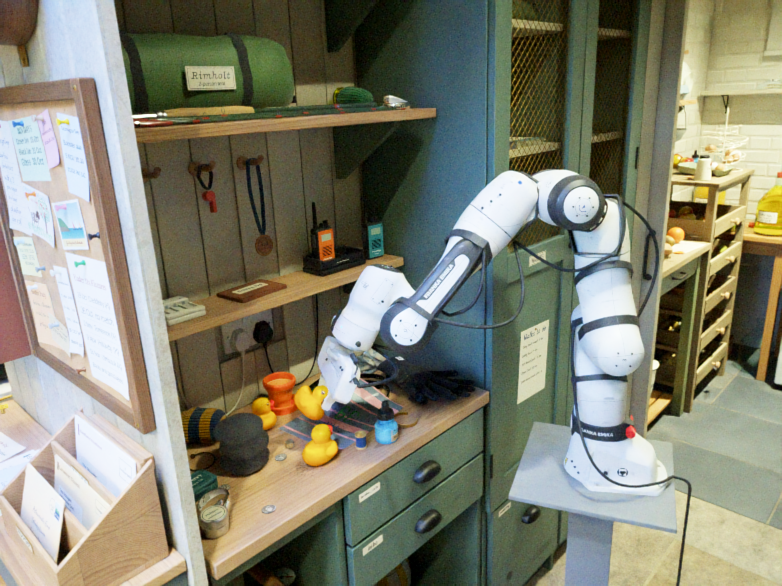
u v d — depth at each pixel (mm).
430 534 1468
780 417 2996
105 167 792
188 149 1290
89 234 833
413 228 1594
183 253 1325
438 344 1636
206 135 1021
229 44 1152
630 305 1256
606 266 1223
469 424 1508
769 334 3284
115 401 953
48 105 855
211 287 1391
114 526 892
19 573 949
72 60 803
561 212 1141
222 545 1048
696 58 3426
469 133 1402
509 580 1835
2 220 1124
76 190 861
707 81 3604
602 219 1184
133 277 837
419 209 1563
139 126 950
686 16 1900
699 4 3316
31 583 927
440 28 1385
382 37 1506
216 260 1387
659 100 1999
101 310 911
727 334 3359
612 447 1348
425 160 1510
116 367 924
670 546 2194
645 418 2318
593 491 1352
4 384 2589
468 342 1562
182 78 1081
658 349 3361
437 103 1442
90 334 971
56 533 927
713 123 3640
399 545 1382
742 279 3741
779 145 3438
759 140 3498
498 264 1469
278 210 1488
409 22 1439
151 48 1045
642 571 2086
